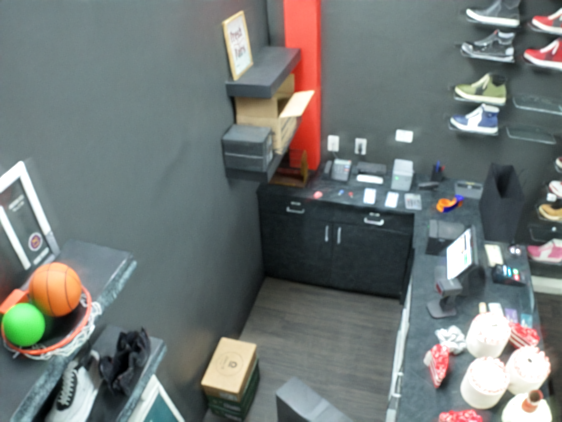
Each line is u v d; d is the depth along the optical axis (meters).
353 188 2.981
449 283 1.826
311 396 2.228
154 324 1.865
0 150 0.970
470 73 2.559
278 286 3.524
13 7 0.918
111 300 1.130
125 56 1.403
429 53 2.571
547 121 2.558
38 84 1.056
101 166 1.378
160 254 1.845
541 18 2.133
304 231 3.134
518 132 2.672
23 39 0.974
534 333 1.668
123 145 1.480
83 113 1.252
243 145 2.279
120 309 1.591
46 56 1.063
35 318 0.913
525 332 1.679
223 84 2.233
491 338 1.624
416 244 2.304
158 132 1.692
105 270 1.148
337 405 2.653
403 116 2.876
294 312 3.298
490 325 1.700
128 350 1.317
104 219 1.433
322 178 3.073
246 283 3.115
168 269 1.934
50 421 1.121
